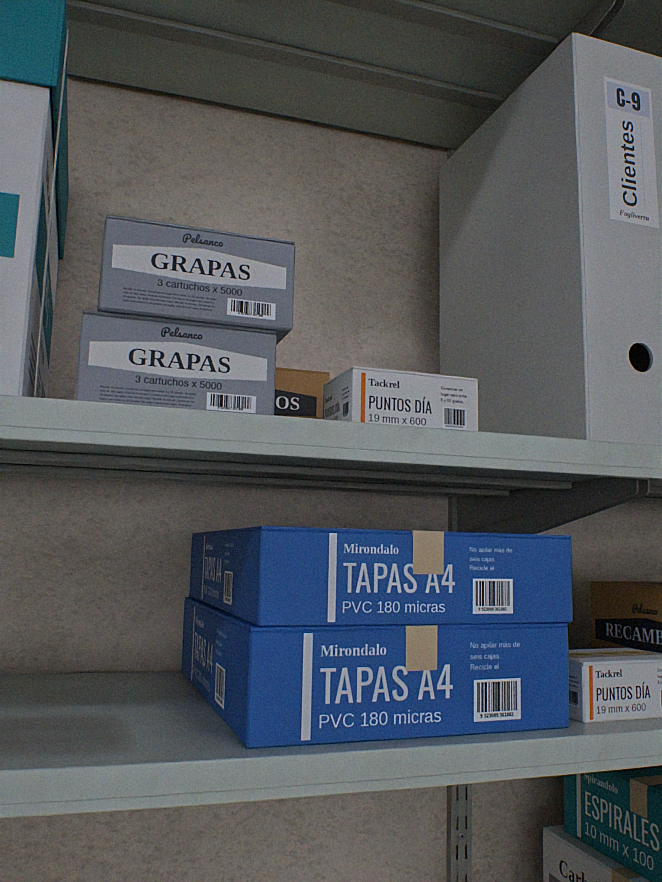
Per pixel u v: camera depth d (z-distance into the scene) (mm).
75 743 475
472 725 524
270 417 486
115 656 766
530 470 542
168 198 847
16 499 757
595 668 573
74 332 796
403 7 696
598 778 758
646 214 634
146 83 832
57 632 752
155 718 553
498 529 804
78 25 738
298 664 491
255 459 567
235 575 564
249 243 524
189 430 469
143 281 498
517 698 538
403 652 515
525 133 699
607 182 626
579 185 616
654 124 652
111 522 782
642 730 544
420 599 525
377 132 923
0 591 741
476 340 764
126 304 492
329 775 468
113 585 775
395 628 516
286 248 532
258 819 789
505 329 712
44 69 486
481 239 768
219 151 873
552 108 659
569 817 798
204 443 471
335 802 816
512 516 776
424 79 809
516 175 710
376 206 927
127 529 786
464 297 795
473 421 565
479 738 514
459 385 565
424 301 930
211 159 868
